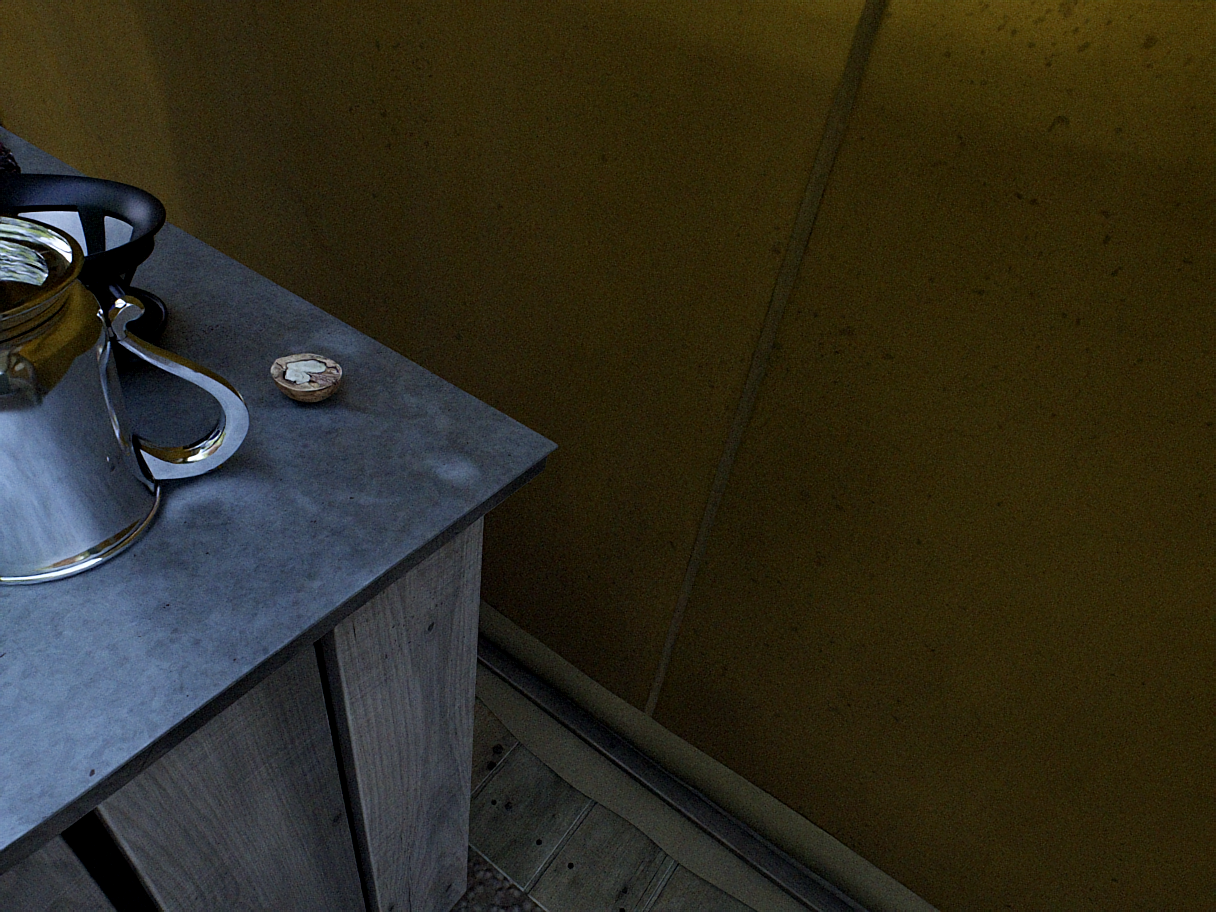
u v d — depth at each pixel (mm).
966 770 782
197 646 308
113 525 332
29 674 288
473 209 802
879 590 732
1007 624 671
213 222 1131
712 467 776
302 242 1018
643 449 821
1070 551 605
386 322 991
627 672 1050
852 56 522
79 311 287
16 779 260
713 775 1042
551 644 1131
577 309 780
